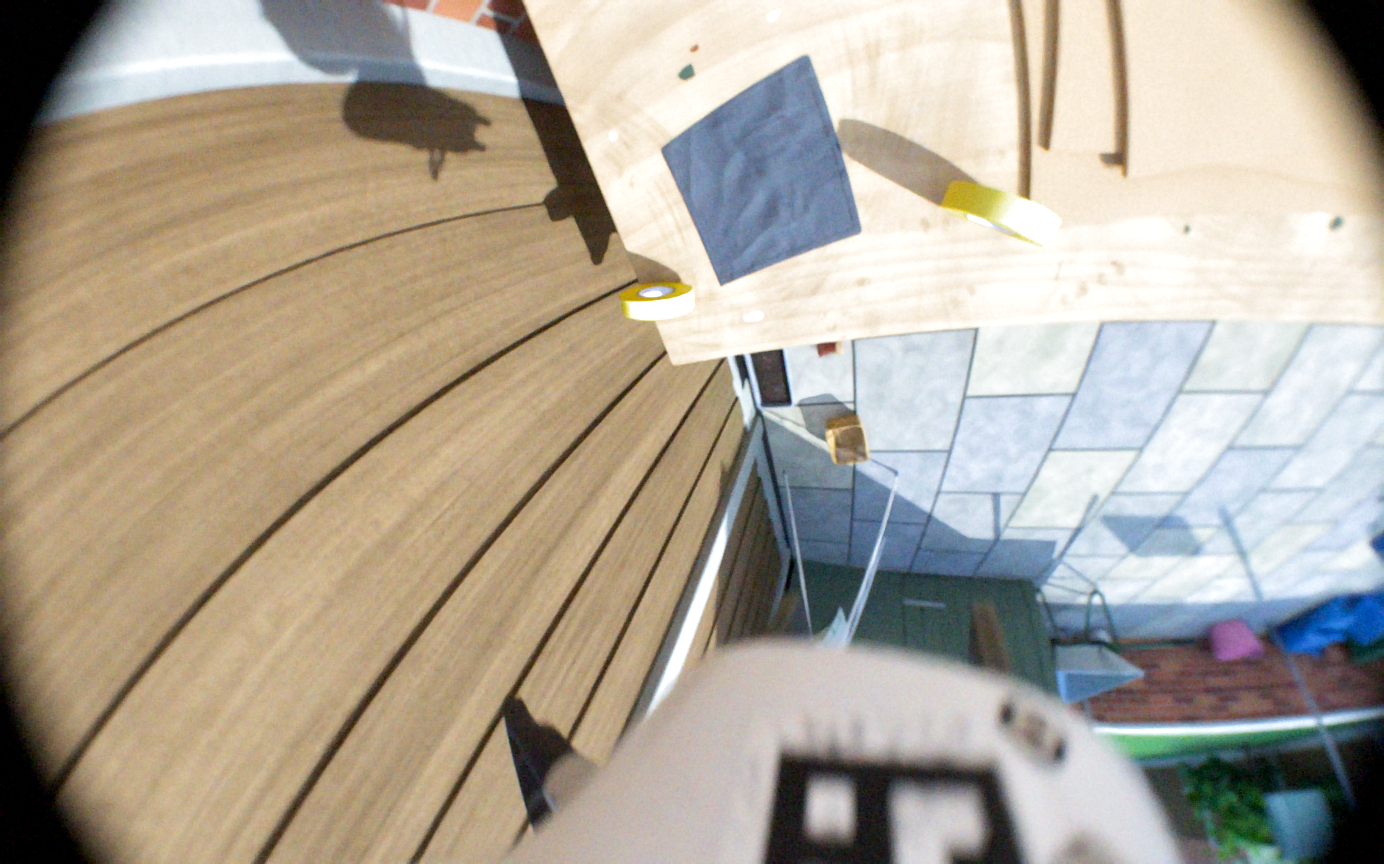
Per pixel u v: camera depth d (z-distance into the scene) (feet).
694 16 0.496
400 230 0.837
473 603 1.101
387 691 0.739
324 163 0.539
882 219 0.715
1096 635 4.809
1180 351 1.643
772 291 0.994
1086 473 3.029
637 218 0.973
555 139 1.382
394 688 0.763
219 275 0.380
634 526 2.130
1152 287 0.444
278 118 0.375
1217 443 1.747
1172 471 2.285
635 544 2.133
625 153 0.821
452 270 1.022
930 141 0.536
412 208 0.857
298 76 0.370
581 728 1.538
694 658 2.915
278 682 0.458
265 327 0.502
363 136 0.615
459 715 0.975
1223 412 1.568
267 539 0.525
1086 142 0.344
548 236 1.438
